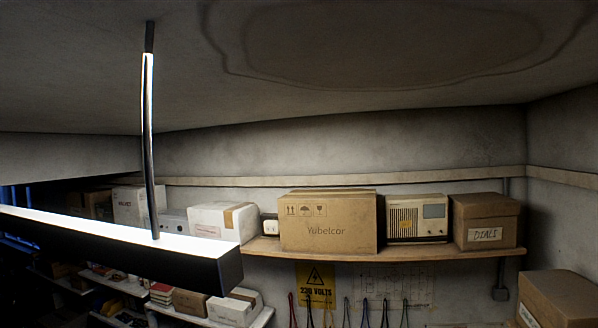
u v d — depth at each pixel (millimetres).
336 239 911
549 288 574
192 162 1384
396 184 1117
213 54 358
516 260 978
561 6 220
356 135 1157
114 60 316
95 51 276
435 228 898
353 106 974
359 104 932
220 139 1332
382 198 1133
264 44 344
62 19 194
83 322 1606
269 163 1263
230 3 228
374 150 1139
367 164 1147
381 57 424
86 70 331
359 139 1154
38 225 284
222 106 791
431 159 1077
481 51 378
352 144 1162
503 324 987
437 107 1062
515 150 979
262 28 293
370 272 1149
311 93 703
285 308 1264
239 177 1273
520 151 973
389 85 639
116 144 1309
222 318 1111
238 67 433
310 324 1231
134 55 313
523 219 971
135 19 225
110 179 1556
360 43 360
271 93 668
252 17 263
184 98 621
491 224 770
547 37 303
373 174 1112
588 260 601
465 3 236
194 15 240
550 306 518
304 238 940
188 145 1389
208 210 1049
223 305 1112
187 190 1399
